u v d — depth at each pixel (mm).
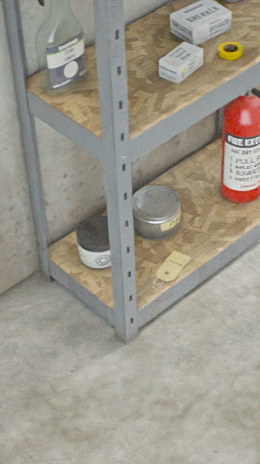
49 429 2137
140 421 2143
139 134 1938
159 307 2328
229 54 2105
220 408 2161
